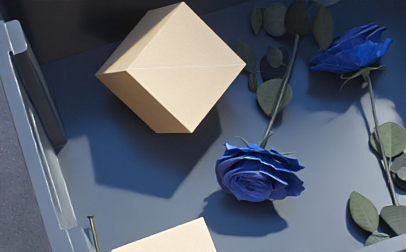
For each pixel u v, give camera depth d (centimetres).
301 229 132.5
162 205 133.9
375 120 135.0
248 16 142.0
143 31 131.3
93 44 139.9
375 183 134.3
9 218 164.1
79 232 108.0
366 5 142.3
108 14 134.7
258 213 133.3
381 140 134.6
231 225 132.9
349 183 134.3
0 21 114.8
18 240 162.9
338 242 131.9
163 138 136.7
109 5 132.9
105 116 137.8
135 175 135.2
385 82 138.7
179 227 122.6
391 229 132.3
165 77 126.7
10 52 113.8
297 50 140.3
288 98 135.0
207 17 142.1
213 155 135.9
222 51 129.4
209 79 128.8
